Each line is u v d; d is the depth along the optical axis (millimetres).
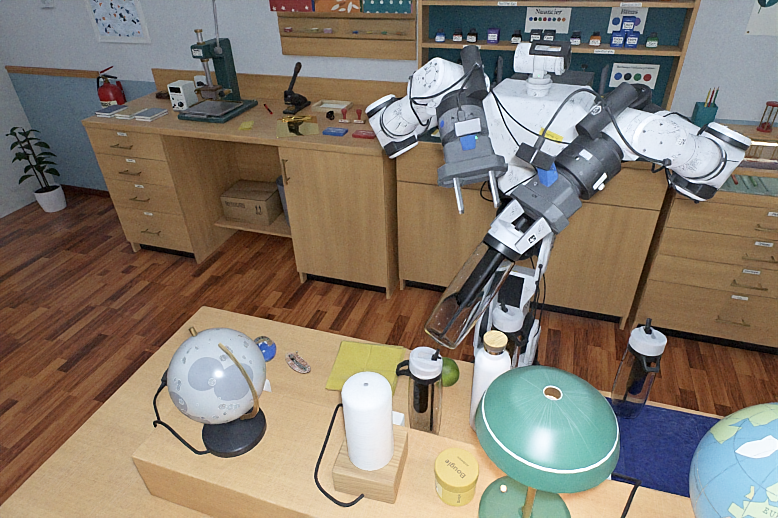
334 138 2448
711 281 2219
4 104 3694
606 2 2150
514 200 844
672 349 2431
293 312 2752
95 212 3828
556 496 835
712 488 617
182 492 960
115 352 2528
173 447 961
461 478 818
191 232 3066
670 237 2173
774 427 600
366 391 773
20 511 998
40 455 2035
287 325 1446
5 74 3668
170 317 2747
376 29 2642
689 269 2222
